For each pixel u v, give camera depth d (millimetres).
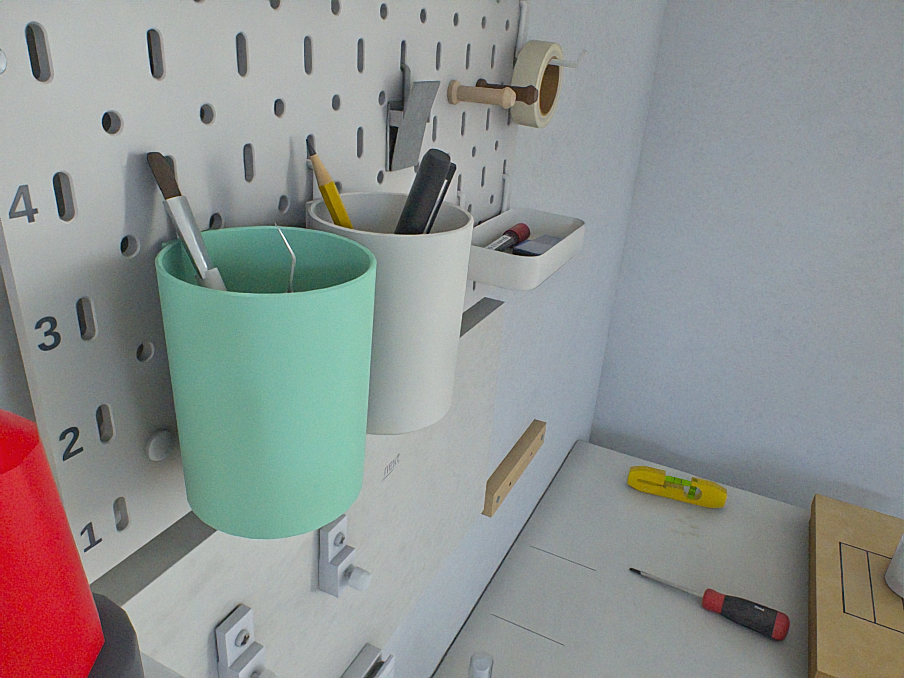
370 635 485
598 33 733
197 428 221
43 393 210
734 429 1198
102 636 55
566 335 942
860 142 964
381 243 261
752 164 1036
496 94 392
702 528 1007
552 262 456
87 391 225
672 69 1040
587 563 923
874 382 1068
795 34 954
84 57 196
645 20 915
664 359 1211
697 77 1028
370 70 326
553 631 813
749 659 794
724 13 983
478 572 823
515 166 603
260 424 214
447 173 253
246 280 261
